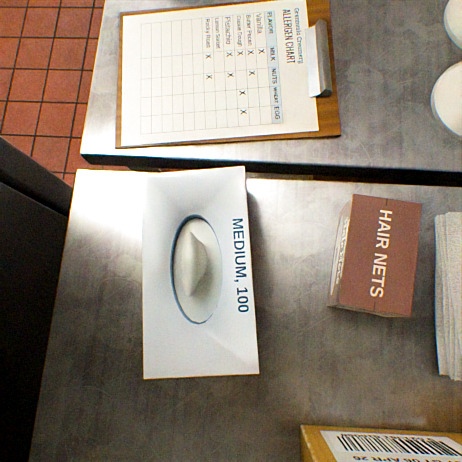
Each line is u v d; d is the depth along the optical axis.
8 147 0.478
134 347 0.474
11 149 0.484
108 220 0.510
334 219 0.485
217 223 0.424
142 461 0.447
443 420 0.430
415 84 0.512
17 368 0.521
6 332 0.493
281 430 0.441
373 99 0.513
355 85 0.519
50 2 1.695
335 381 0.447
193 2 0.567
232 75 0.532
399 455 0.342
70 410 0.466
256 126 0.514
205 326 0.403
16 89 1.620
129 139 0.526
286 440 0.439
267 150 0.511
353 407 0.440
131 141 0.525
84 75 1.606
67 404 0.467
